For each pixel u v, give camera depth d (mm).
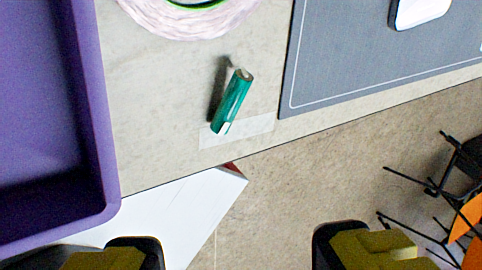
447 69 430
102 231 495
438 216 3504
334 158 2096
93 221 228
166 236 565
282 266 2410
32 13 189
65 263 82
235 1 244
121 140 257
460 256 4698
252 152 333
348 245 82
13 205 227
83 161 245
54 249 461
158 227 546
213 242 1903
